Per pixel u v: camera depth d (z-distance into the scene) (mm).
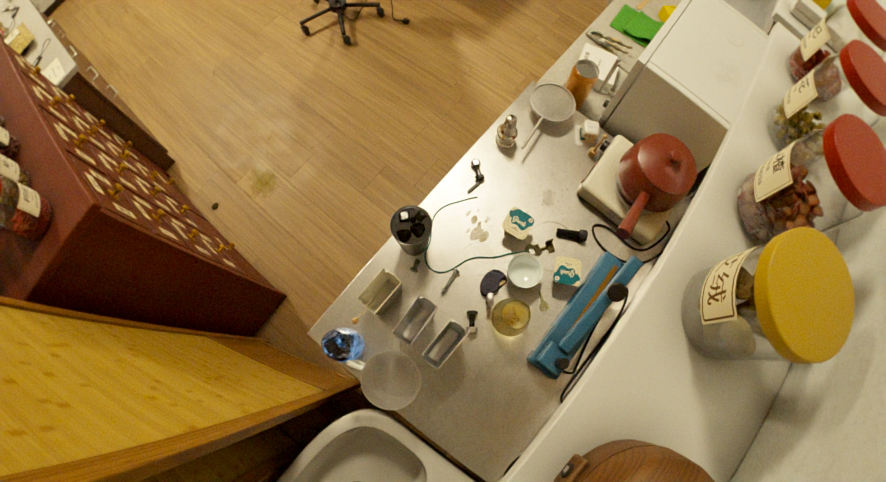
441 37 2186
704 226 390
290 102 2066
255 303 1568
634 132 1040
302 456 892
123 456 312
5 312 464
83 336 597
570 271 935
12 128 678
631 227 802
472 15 2236
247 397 765
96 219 671
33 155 658
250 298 1503
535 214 1024
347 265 1847
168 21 2251
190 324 1230
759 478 290
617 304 967
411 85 2096
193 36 2206
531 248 1001
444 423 893
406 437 910
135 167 1311
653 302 369
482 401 907
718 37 875
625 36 1250
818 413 274
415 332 943
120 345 672
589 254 999
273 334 1760
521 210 970
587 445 335
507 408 903
